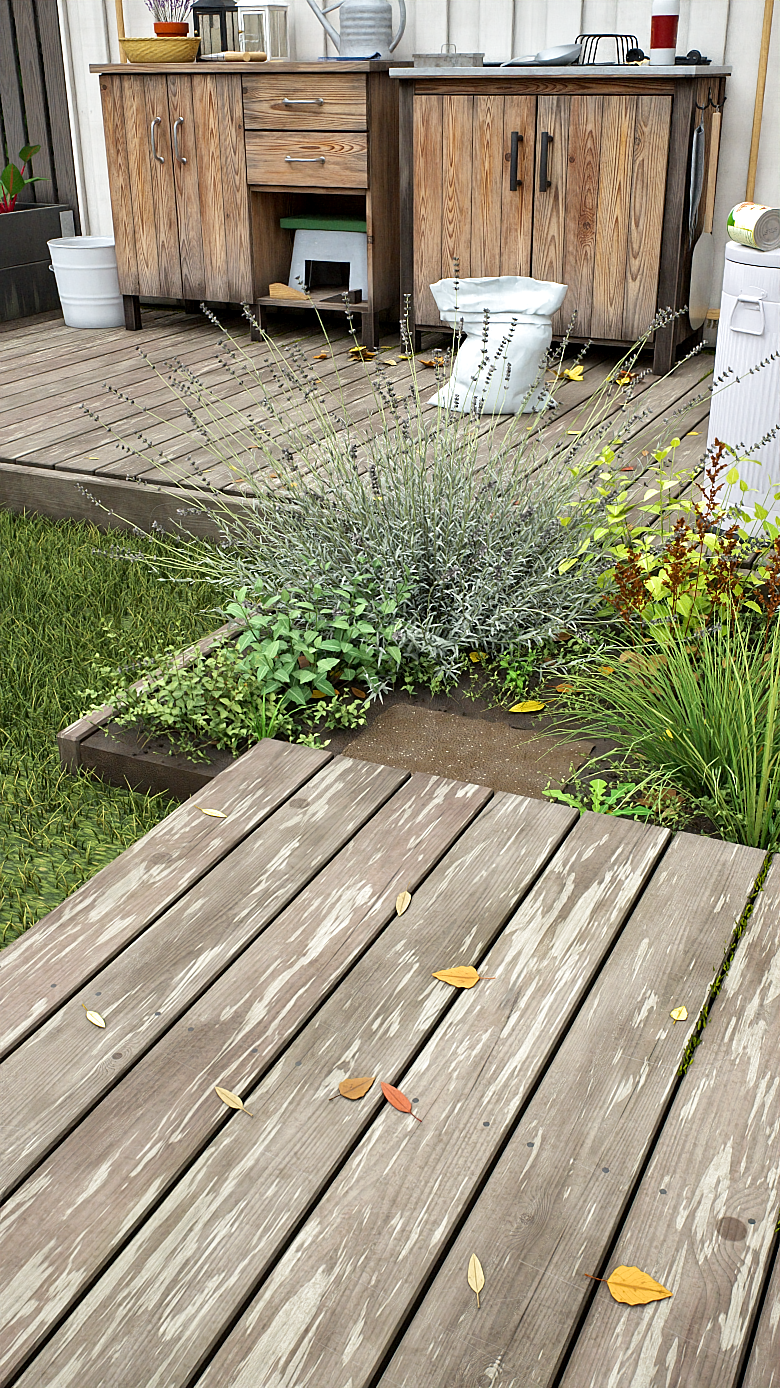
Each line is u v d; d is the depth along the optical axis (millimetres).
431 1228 1099
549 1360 986
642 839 1649
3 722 2243
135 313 4857
